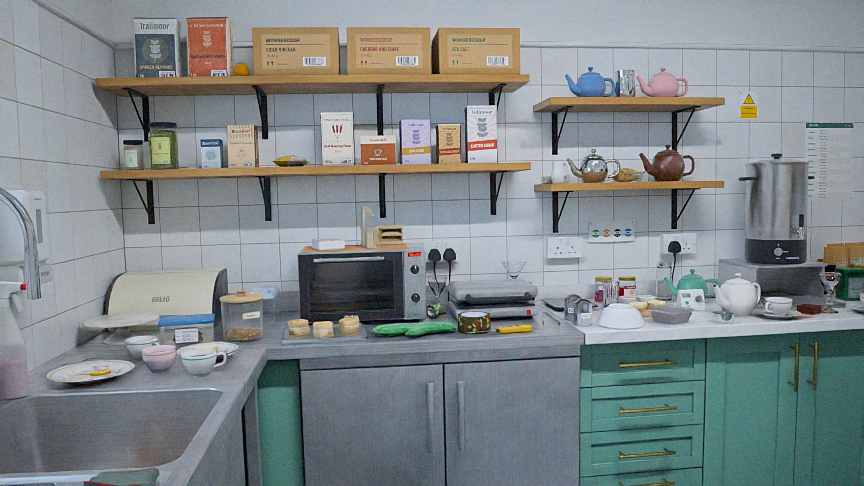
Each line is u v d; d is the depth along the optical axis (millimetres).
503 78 2370
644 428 2200
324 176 2586
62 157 1997
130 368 1685
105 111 2361
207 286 2332
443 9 2582
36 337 1797
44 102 1884
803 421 2262
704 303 2405
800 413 2258
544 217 2696
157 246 2539
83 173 2153
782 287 2779
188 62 2341
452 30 2351
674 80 2530
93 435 1534
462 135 2632
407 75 2332
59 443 1526
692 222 2768
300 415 2068
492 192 2656
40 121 1857
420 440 2084
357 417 2055
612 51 2671
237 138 2381
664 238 2721
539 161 2675
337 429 2051
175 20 2324
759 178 2527
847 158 2820
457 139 2450
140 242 2529
